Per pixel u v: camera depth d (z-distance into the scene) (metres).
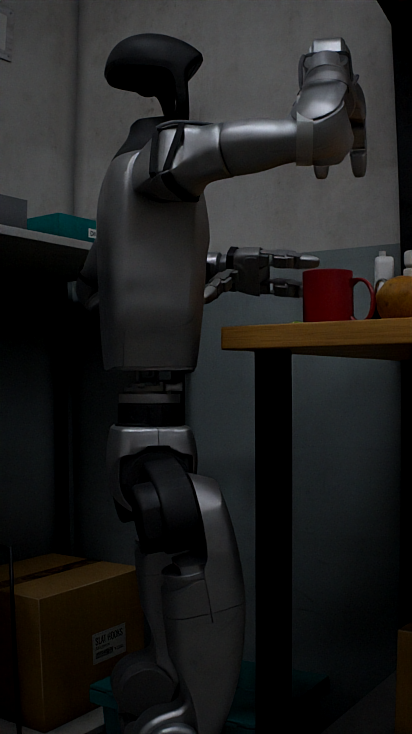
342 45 1.006
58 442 2.127
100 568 1.880
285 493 1.111
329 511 1.769
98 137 2.162
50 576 1.790
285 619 1.109
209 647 0.955
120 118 2.119
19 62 2.027
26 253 1.671
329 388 1.772
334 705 1.752
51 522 2.121
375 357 1.458
